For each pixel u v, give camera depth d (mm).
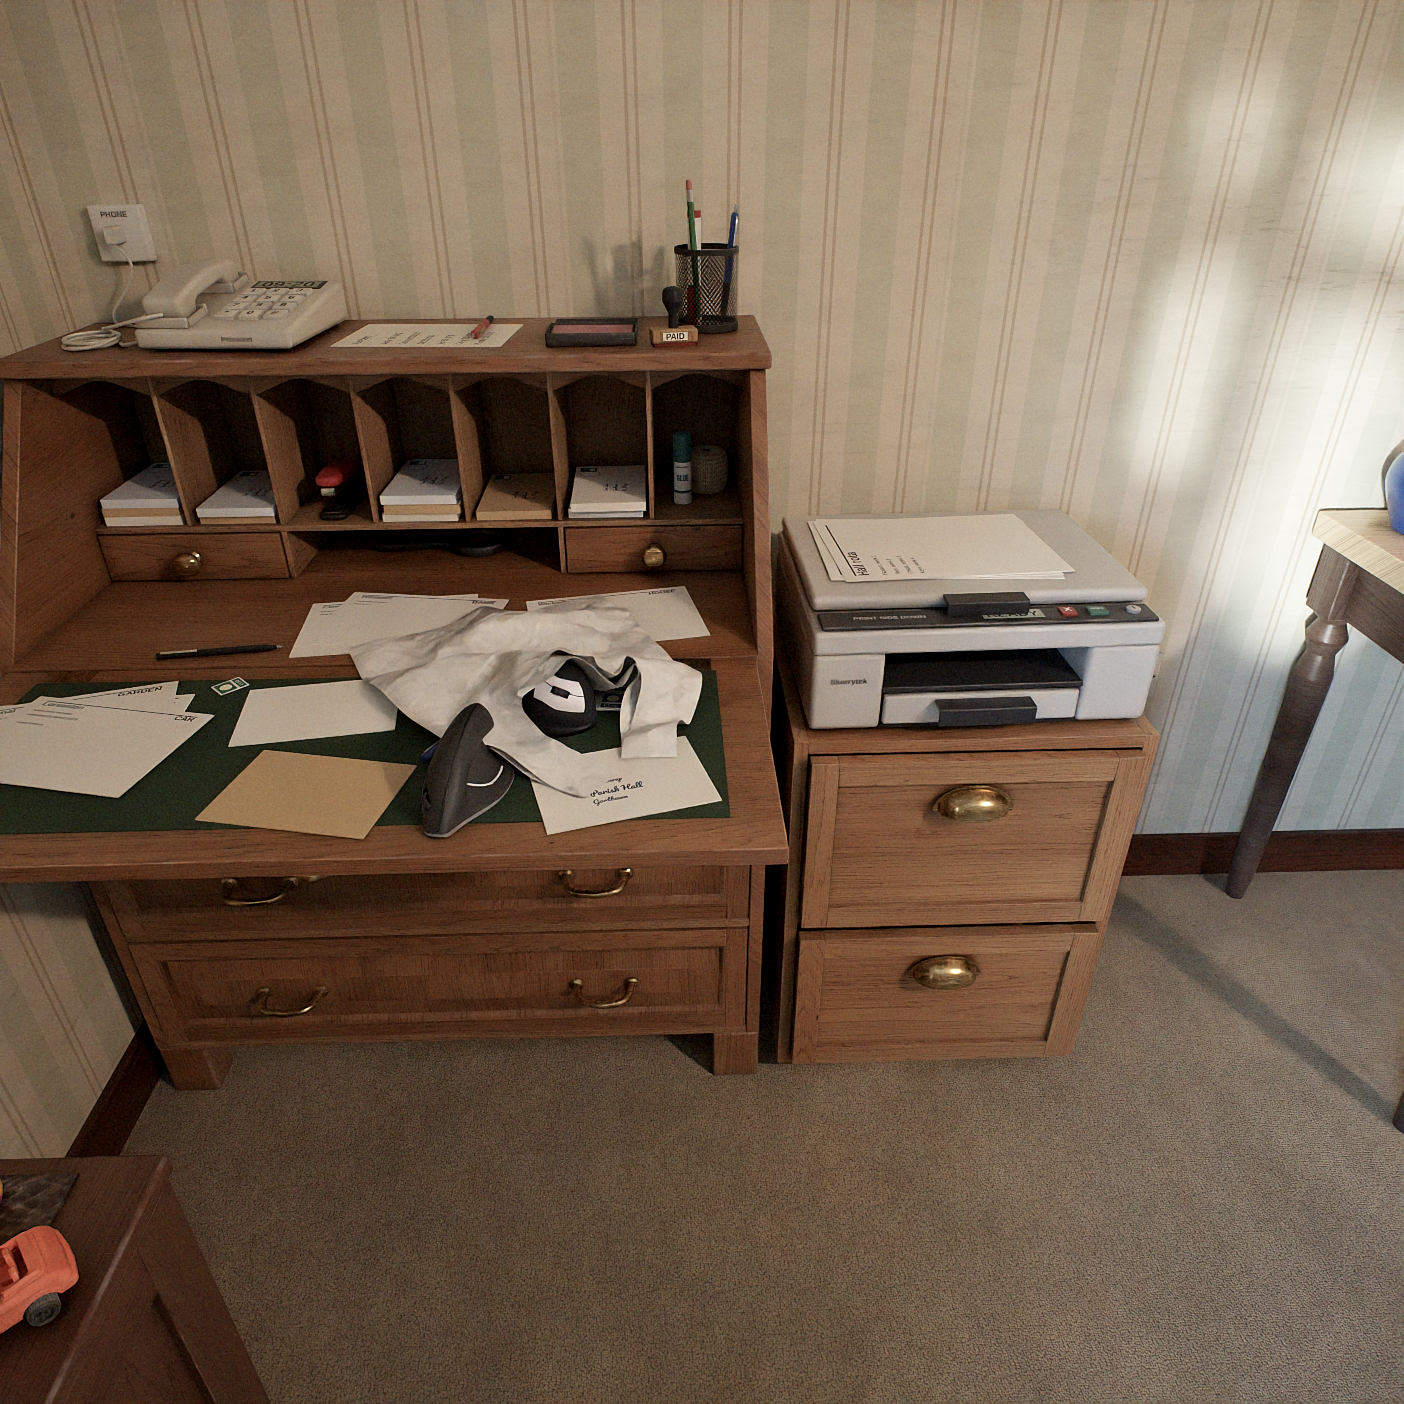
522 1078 1547
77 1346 633
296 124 1269
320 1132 1467
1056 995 1456
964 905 1352
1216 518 1582
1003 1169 1409
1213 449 1524
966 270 1382
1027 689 1234
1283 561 1624
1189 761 1825
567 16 1219
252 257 1347
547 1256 1305
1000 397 1473
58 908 1329
